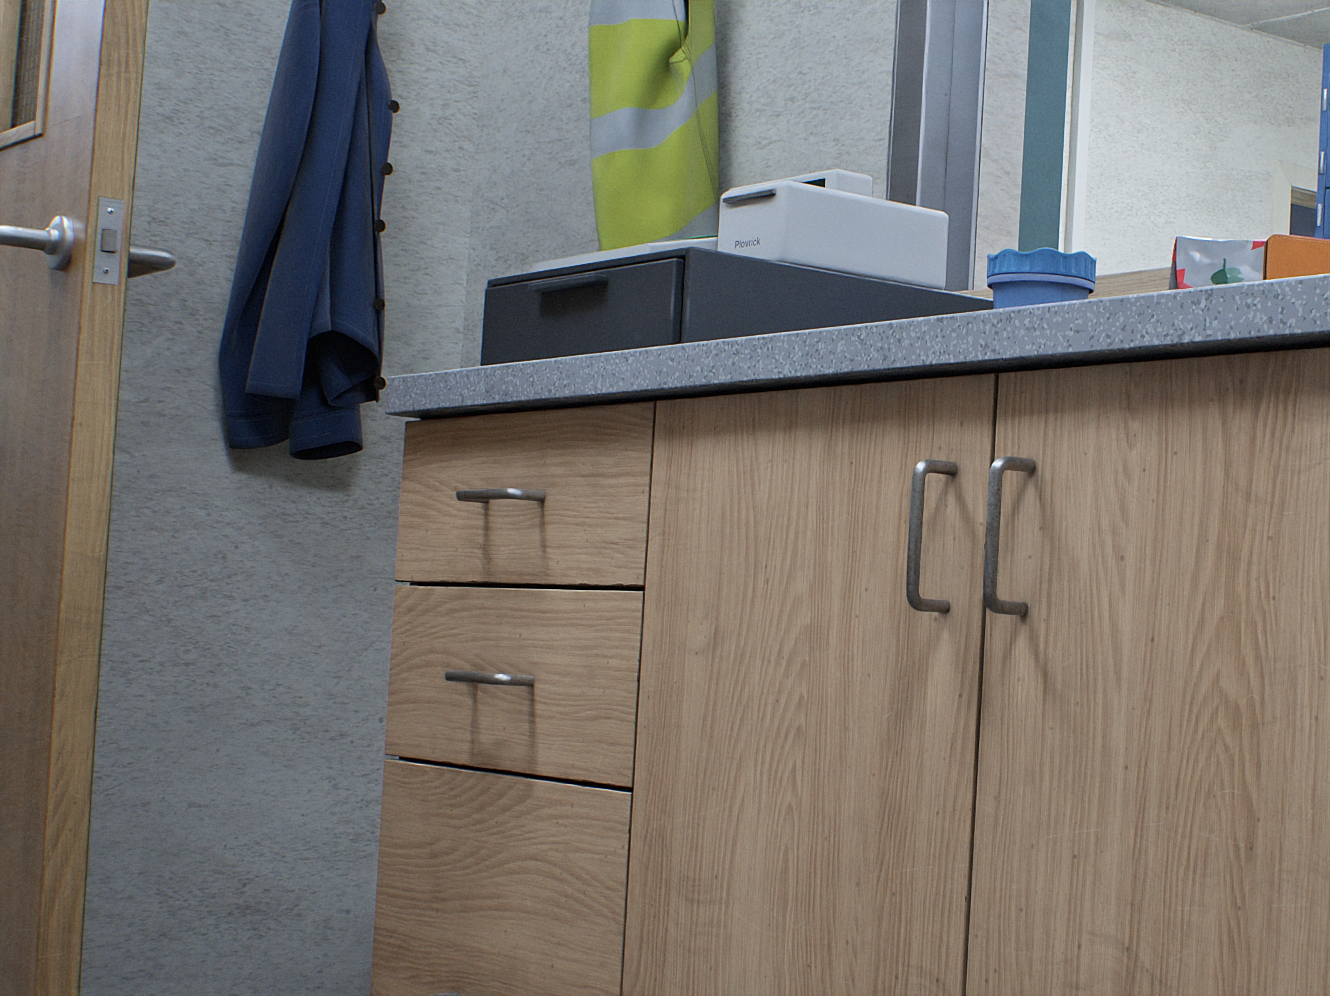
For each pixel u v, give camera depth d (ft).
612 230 9.924
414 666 7.987
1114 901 5.501
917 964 5.992
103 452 7.686
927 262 7.965
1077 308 5.631
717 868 6.641
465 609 7.764
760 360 6.542
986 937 5.812
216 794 11.116
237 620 11.182
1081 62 21.726
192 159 11.042
